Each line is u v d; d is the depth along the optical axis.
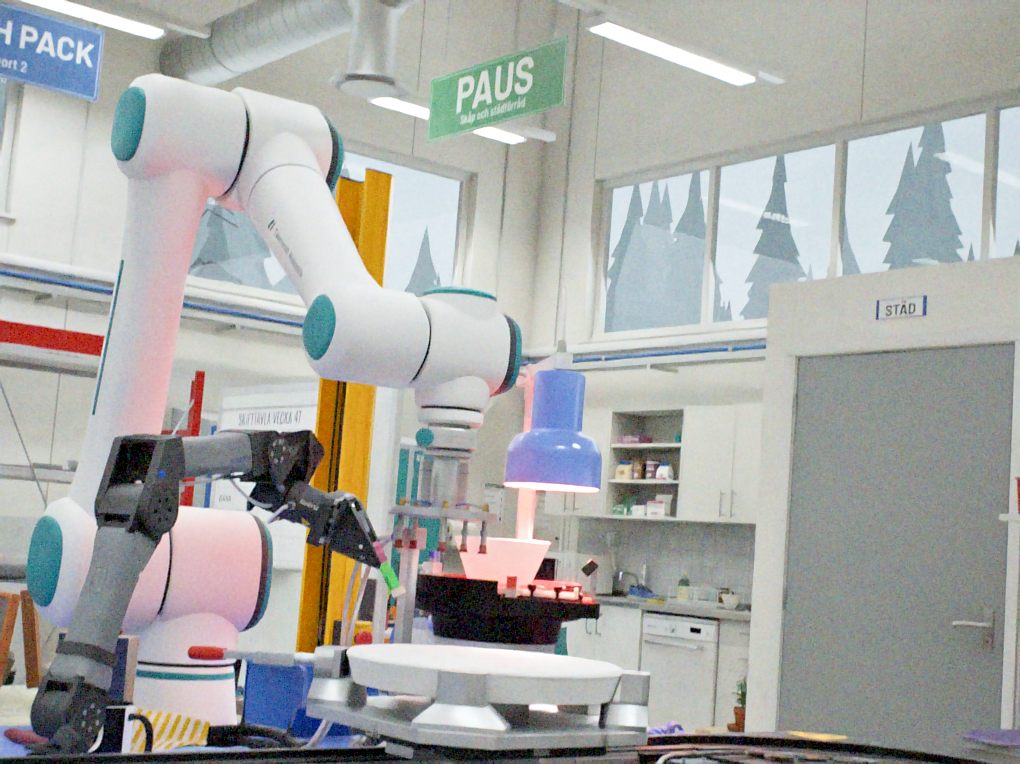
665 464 9.657
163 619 2.412
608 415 10.027
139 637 2.236
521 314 11.261
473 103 6.895
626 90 10.806
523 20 11.383
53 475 5.019
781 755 2.183
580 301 10.906
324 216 2.249
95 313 9.140
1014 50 8.323
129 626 2.403
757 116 9.772
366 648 1.835
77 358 5.087
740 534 9.421
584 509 10.094
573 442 2.315
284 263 2.239
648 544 10.040
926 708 5.680
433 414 2.163
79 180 9.108
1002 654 5.462
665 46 8.260
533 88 6.561
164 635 2.411
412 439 10.441
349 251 2.202
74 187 9.086
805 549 6.224
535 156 11.407
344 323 2.040
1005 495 5.534
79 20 9.147
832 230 9.282
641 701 1.789
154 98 2.286
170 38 9.526
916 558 5.799
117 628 1.828
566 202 11.171
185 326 9.516
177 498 1.897
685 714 8.777
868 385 6.080
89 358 5.115
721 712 8.601
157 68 9.461
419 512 2.115
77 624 1.815
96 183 9.176
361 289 2.087
